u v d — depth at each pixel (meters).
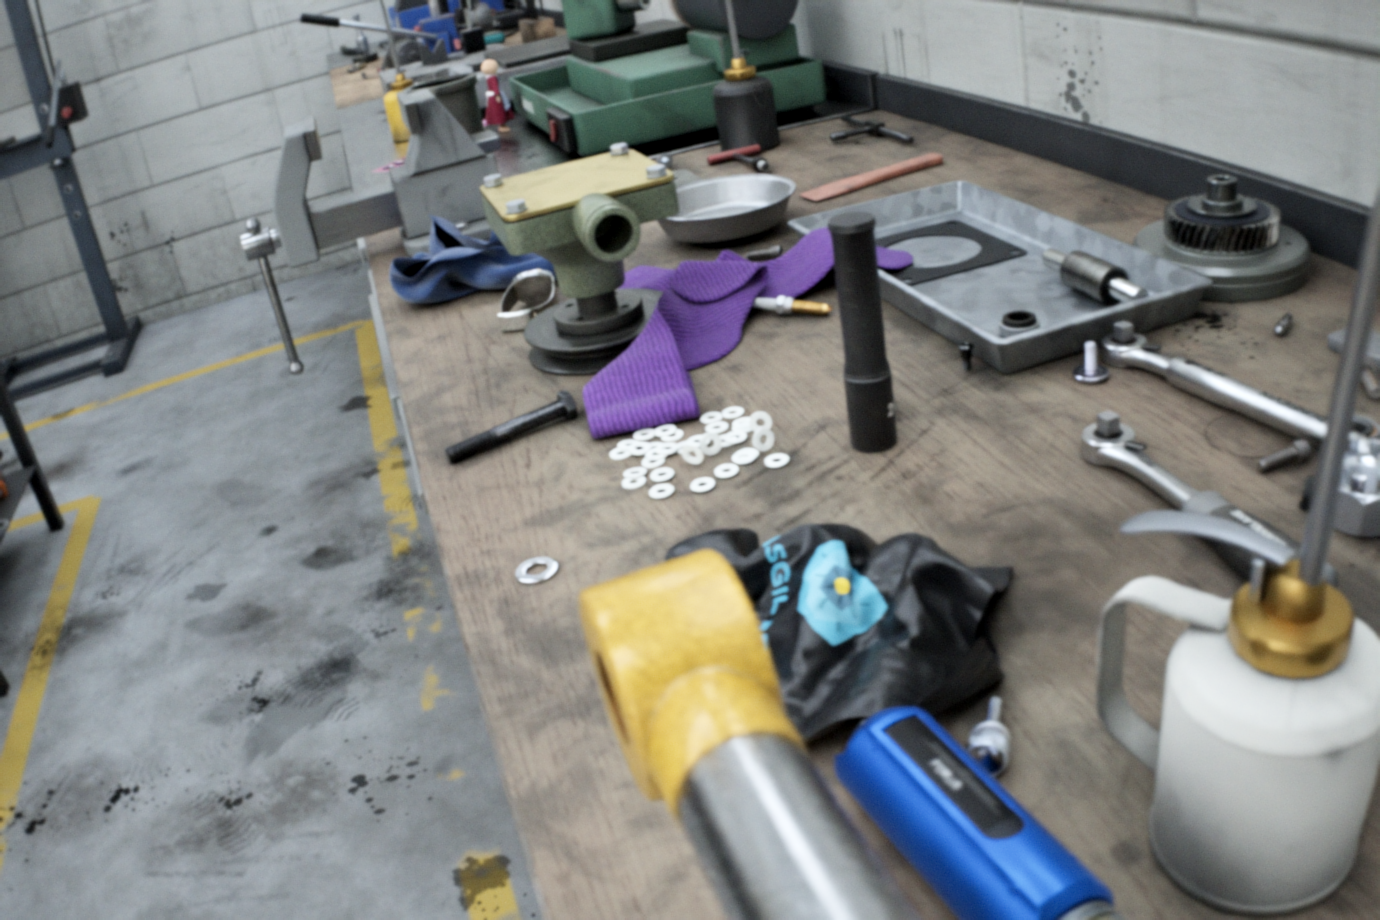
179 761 1.933
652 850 0.429
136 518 2.872
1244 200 0.830
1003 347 0.729
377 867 1.648
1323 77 0.807
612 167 0.859
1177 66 0.972
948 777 0.378
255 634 2.279
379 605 2.309
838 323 0.868
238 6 4.159
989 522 0.594
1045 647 0.497
